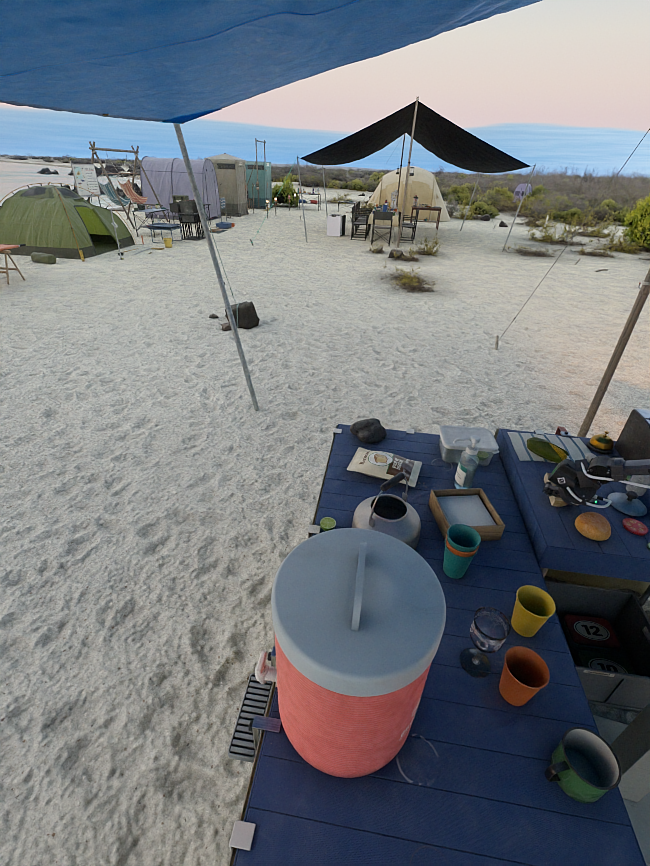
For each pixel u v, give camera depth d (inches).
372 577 26.64
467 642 37.70
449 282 317.84
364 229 576.10
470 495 52.62
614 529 47.35
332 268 345.60
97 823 51.64
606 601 74.21
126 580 81.71
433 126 417.82
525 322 237.59
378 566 27.40
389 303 260.65
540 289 309.72
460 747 30.76
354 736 25.08
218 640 72.14
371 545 28.93
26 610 75.49
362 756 26.74
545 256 437.00
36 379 153.63
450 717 32.43
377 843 26.18
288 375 164.94
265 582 82.56
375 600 25.22
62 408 136.63
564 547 44.75
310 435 128.56
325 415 139.33
